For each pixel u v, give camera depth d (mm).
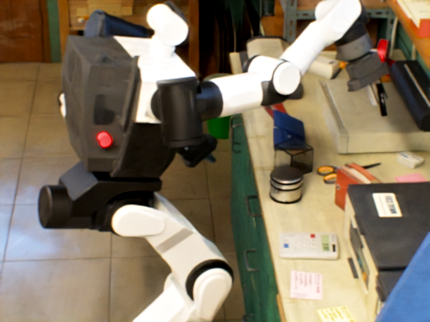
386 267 2191
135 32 2664
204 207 4189
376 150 2981
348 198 2477
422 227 2322
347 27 2521
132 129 2428
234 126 3393
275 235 2610
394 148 2984
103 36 2590
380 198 2429
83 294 3667
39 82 5215
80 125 2448
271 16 4479
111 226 2615
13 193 4264
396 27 3768
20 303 3616
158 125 2448
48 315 3559
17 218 4098
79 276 3762
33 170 4434
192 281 2795
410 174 2876
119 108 2416
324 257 2510
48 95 5084
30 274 3769
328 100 3159
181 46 5315
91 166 2476
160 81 2336
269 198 2767
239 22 5135
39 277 3753
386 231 2306
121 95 2402
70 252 3895
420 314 1918
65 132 4744
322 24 2507
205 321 2853
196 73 4783
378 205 2402
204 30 5400
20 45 5361
